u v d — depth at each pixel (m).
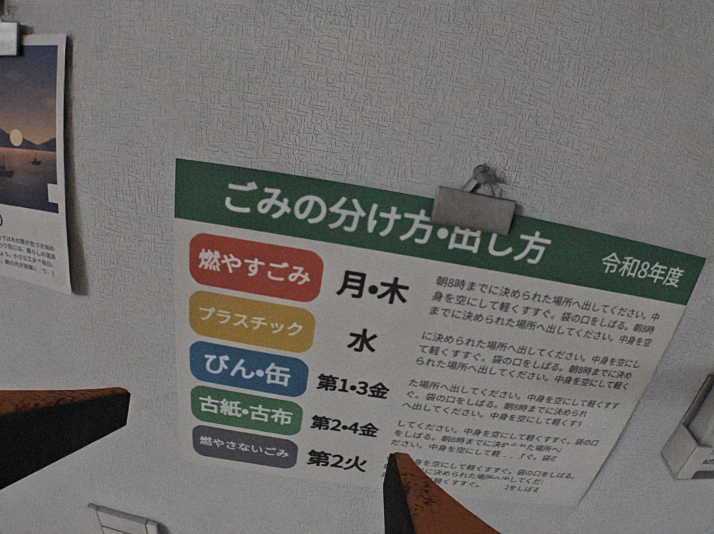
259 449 0.303
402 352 0.264
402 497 0.074
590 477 0.304
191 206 0.233
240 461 0.309
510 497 0.316
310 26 0.197
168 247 0.247
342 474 0.312
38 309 0.270
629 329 0.252
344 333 0.260
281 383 0.277
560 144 0.214
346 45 0.200
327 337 0.262
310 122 0.216
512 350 0.261
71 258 0.253
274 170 0.226
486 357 0.263
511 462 0.301
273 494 0.331
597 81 0.199
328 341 0.263
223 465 0.311
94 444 0.322
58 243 0.243
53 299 0.266
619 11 0.183
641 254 0.232
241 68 0.206
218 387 0.281
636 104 0.202
